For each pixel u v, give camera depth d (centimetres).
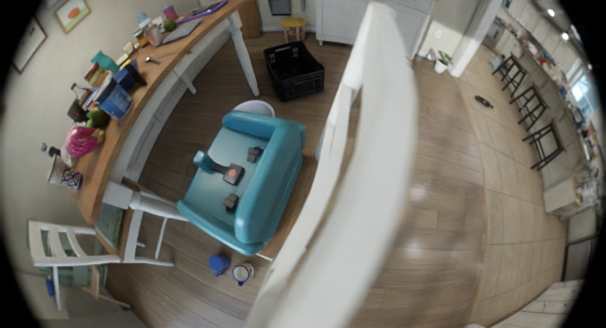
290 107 123.7
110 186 32.4
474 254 72.7
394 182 5.5
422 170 99.8
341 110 23.9
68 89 39.5
